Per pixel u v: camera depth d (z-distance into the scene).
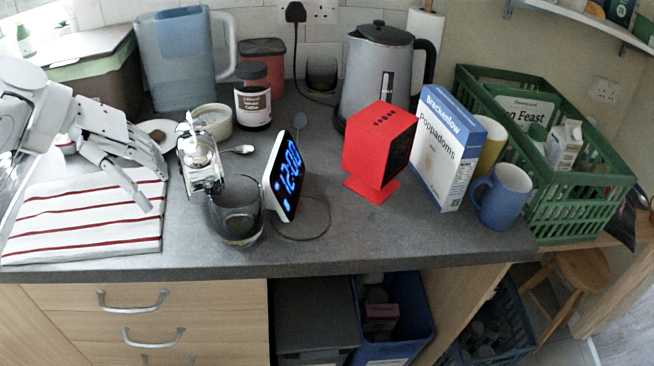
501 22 0.757
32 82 0.372
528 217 0.653
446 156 0.549
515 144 0.671
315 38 0.853
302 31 0.839
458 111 0.510
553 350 1.259
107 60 0.669
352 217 0.608
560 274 1.397
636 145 0.854
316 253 0.565
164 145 0.763
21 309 0.744
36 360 0.984
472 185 0.547
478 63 0.866
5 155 0.838
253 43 0.813
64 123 0.426
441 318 0.934
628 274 0.937
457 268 0.842
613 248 1.041
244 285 0.657
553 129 0.706
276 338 0.956
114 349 0.880
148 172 0.695
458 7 0.749
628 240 0.697
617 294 1.003
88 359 0.943
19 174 0.761
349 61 0.665
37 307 0.733
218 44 0.868
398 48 0.590
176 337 0.765
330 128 0.779
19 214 0.668
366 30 0.619
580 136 0.661
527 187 0.519
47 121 0.403
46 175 0.749
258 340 0.825
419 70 0.777
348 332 0.950
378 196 0.630
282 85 0.844
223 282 0.649
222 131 0.751
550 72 0.841
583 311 1.228
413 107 0.834
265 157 0.723
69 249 0.591
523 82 0.867
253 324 0.767
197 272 0.573
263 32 0.843
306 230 0.595
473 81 0.797
